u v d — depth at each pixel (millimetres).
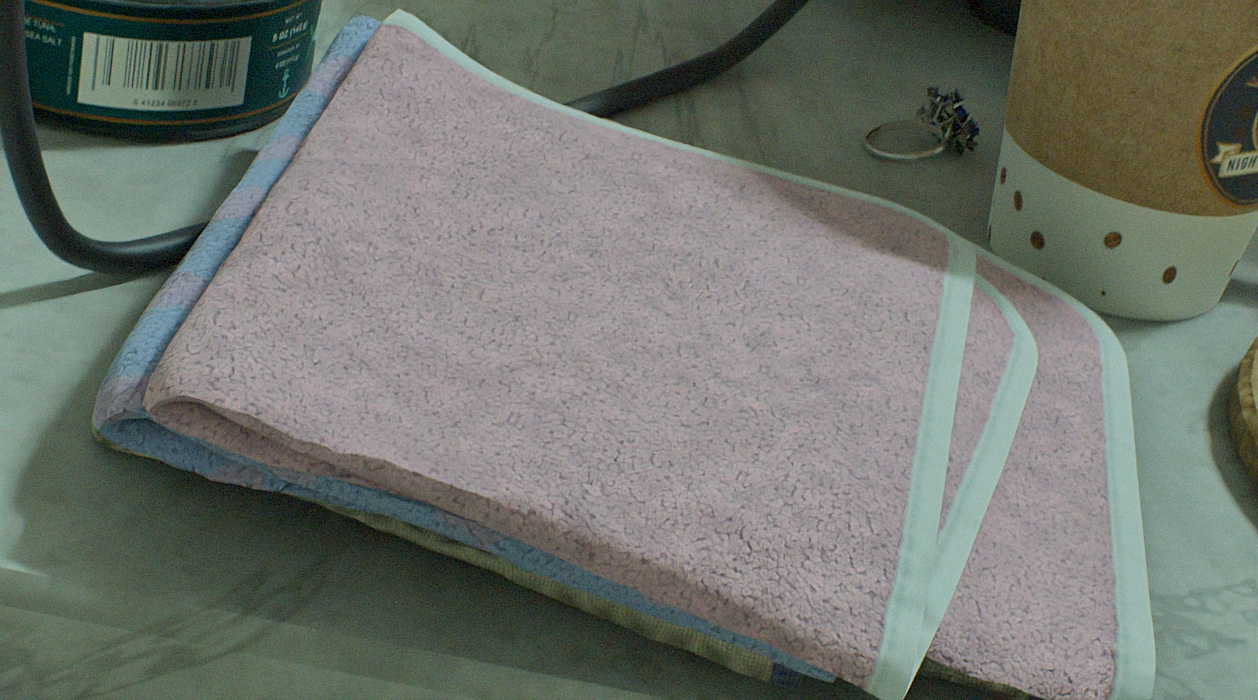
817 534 384
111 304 452
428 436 384
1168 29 490
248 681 380
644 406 404
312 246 418
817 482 394
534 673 381
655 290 440
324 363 396
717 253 458
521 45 594
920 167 578
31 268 457
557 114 497
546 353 413
